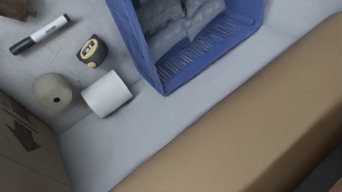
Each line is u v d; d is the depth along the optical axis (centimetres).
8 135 35.2
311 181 38.9
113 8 45.2
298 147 22.3
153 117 56.5
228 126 23.7
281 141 22.1
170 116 55.4
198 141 23.7
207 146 22.8
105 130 57.5
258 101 24.9
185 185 20.7
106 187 47.2
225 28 66.3
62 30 44.7
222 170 21.0
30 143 40.4
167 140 51.1
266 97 24.9
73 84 53.6
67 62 49.3
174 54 64.1
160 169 22.9
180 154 23.3
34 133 44.8
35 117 51.1
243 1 62.7
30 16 39.9
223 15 70.8
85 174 50.5
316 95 24.0
